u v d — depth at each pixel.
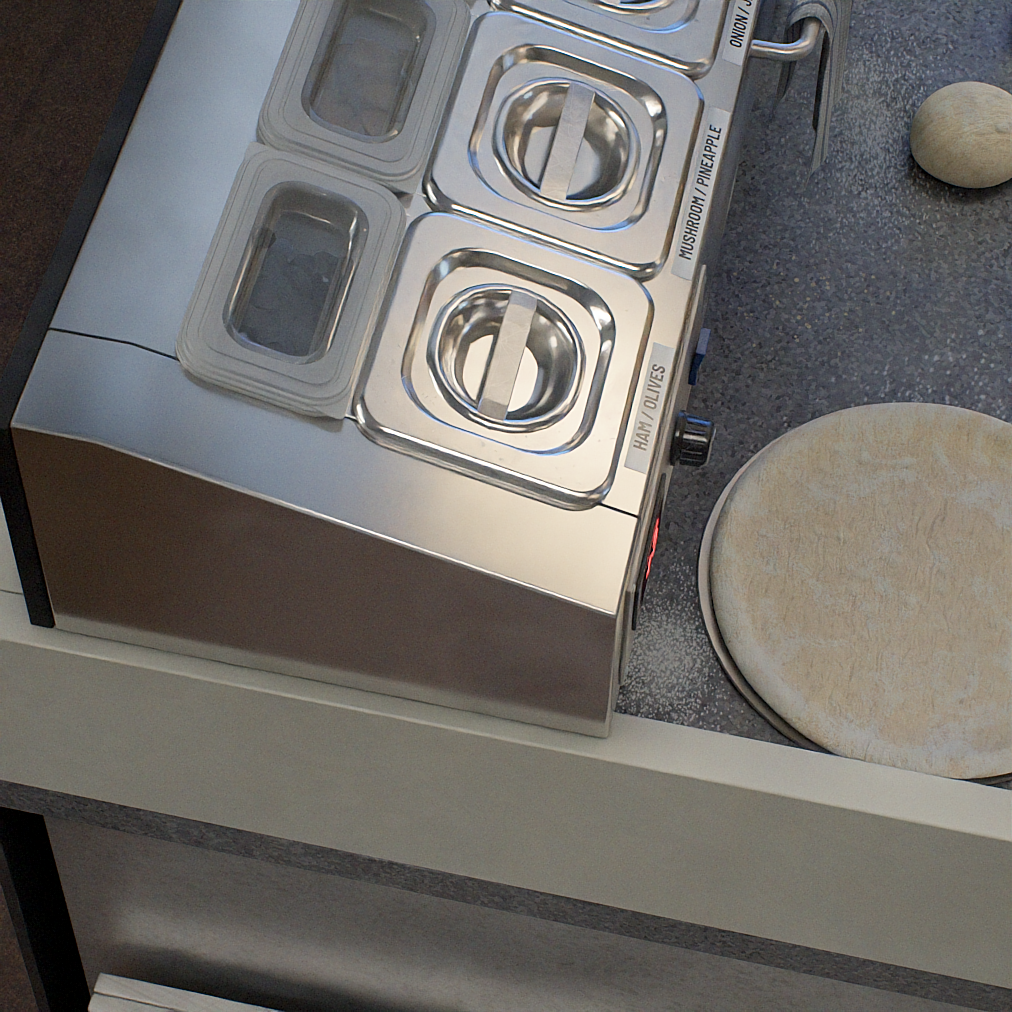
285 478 1.549
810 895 1.740
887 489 2.005
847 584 1.955
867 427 2.033
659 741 1.668
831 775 1.656
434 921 1.917
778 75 2.257
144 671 1.701
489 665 1.629
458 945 1.939
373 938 1.961
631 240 1.694
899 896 1.716
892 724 1.890
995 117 2.159
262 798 1.801
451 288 1.650
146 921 2.024
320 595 1.608
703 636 1.938
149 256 1.609
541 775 1.694
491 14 1.765
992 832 1.634
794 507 1.996
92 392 1.550
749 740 1.669
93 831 1.924
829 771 1.657
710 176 1.749
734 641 1.918
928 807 1.643
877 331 2.101
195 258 1.614
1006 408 2.058
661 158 1.736
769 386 2.069
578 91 1.754
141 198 1.635
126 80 1.698
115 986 2.071
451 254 1.654
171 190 1.639
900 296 2.121
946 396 2.065
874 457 2.020
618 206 1.717
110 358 1.565
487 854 1.794
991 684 1.908
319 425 1.574
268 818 1.822
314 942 1.989
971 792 1.650
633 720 1.677
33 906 2.062
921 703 1.898
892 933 1.756
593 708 1.642
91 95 3.443
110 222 1.624
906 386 2.070
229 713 1.719
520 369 1.652
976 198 2.180
